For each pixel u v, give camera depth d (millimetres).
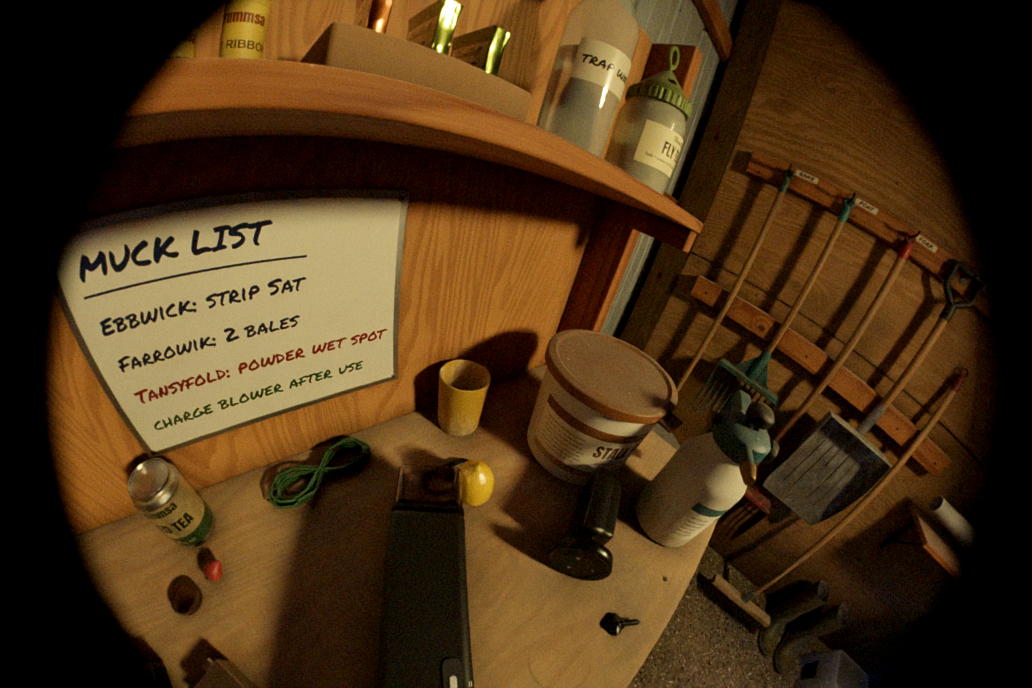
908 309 561
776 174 748
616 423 393
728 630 981
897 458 653
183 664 126
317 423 393
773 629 920
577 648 283
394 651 176
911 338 571
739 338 1069
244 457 322
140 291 146
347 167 239
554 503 454
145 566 171
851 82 430
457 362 505
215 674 128
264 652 182
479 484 371
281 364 302
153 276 151
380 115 92
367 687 197
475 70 136
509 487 458
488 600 313
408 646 183
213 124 77
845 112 498
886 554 676
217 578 206
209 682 119
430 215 340
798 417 887
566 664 265
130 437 183
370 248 307
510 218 428
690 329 1216
